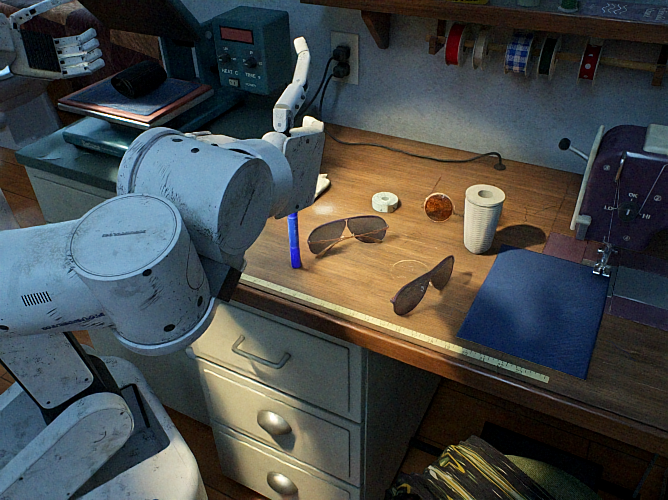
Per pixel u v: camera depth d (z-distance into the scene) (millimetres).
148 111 1174
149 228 384
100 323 406
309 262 994
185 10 1153
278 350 1018
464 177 1211
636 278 941
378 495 1320
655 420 723
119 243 378
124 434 1067
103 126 1265
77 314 392
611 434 740
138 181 433
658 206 795
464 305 898
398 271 969
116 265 366
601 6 996
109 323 407
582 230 861
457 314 883
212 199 409
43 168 1244
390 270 971
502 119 1249
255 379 1115
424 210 1083
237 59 1235
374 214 1108
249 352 1066
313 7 1314
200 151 431
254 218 458
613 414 732
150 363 1509
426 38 1149
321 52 1367
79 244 381
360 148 1327
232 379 1156
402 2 1068
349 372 963
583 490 940
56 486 1027
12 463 984
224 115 1394
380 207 1108
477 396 1698
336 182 1207
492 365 800
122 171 434
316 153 580
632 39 927
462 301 906
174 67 1406
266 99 1466
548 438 1580
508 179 1200
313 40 1360
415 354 832
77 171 1191
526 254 996
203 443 1593
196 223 421
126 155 435
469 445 1005
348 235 1055
